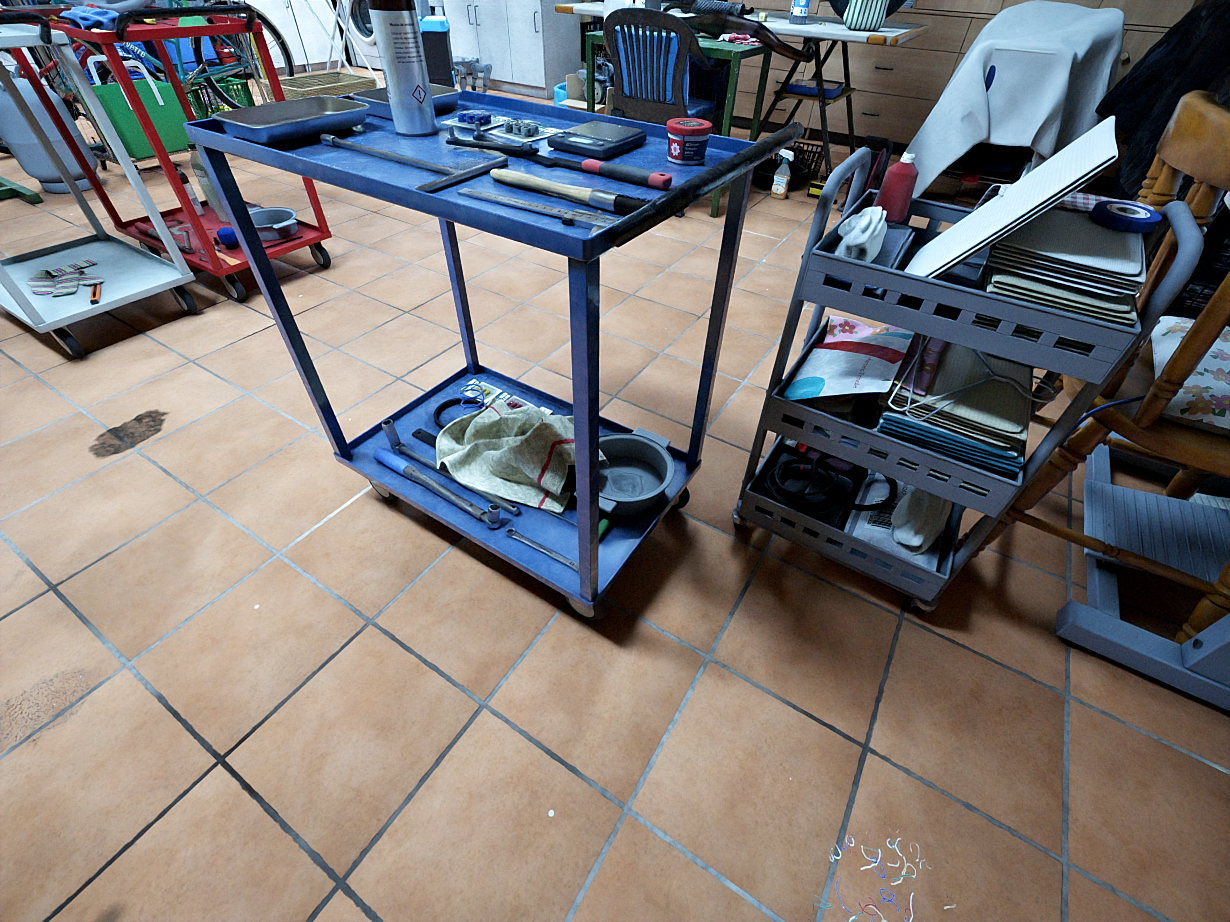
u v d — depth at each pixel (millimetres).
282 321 995
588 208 644
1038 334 726
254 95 4581
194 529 1246
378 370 1727
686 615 1125
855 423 1003
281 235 2132
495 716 967
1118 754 953
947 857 835
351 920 760
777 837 847
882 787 903
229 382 1659
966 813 879
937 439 882
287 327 1007
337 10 3827
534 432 1108
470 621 1100
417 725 951
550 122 950
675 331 1963
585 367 631
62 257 1961
